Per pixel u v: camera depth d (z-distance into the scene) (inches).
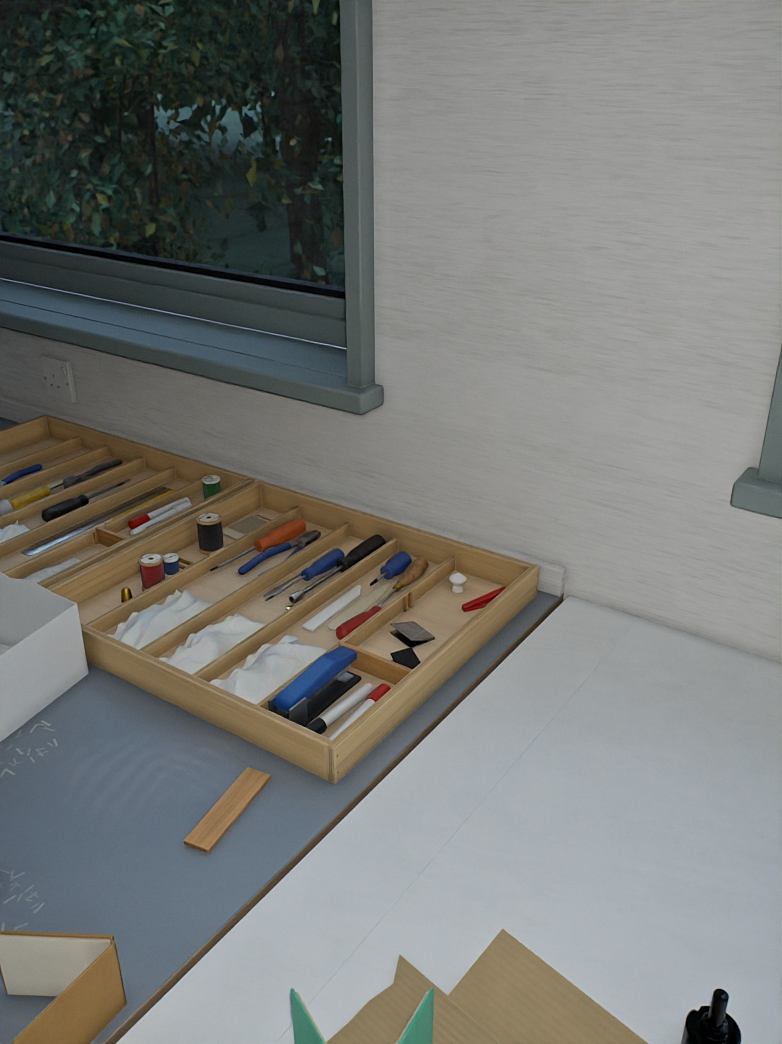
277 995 33.34
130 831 40.25
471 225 52.02
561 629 53.92
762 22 40.69
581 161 47.30
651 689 48.94
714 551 50.94
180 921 36.14
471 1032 31.95
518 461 55.92
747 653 51.78
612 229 47.67
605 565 55.14
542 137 47.97
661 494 51.48
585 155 47.07
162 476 70.87
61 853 39.17
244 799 41.54
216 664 49.18
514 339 53.10
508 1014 32.10
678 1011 32.76
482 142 49.89
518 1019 31.89
